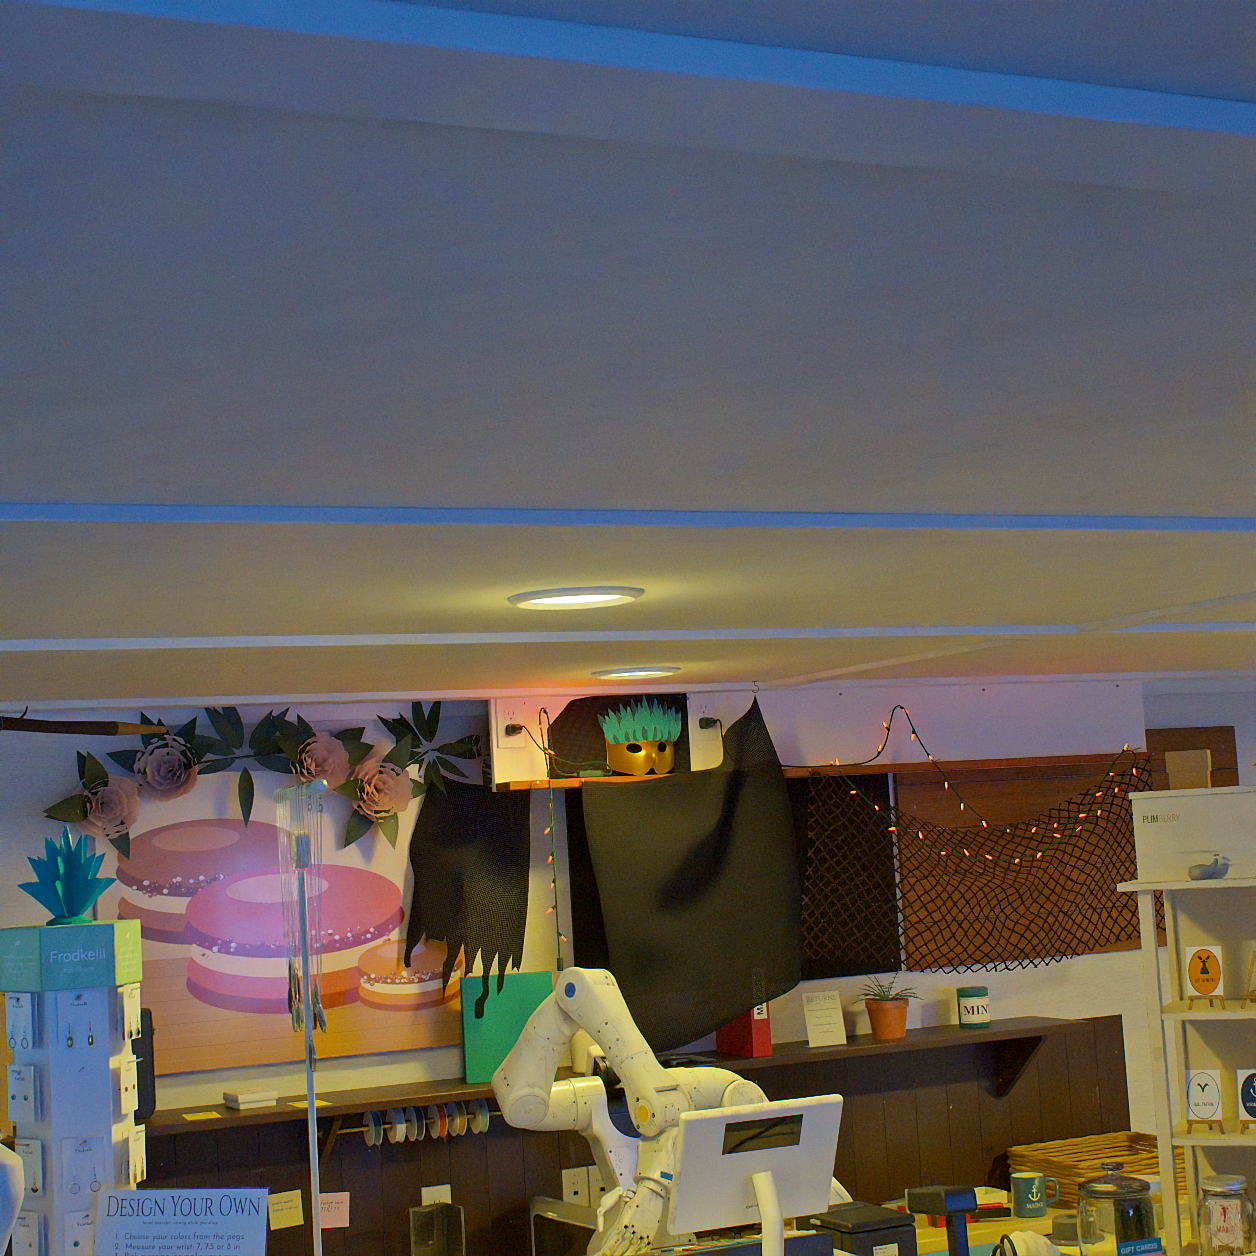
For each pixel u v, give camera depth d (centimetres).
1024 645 420.5
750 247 123.8
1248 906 390.0
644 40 89.2
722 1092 427.8
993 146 102.2
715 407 170.5
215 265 121.0
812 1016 517.2
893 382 164.7
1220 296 142.7
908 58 94.4
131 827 467.6
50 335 134.8
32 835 461.6
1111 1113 571.0
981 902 559.6
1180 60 96.7
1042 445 197.4
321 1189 478.9
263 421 165.6
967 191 115.1
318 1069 482.3
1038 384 168.8
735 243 122.8
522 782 473.4
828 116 96.4
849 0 87.3
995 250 127.6
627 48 88.8
